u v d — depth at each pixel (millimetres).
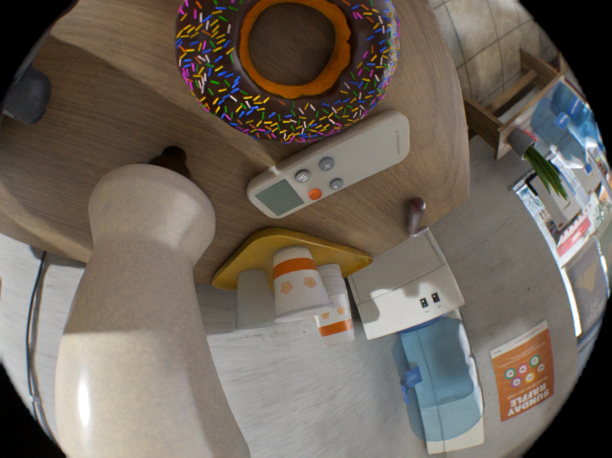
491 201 844
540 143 530
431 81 92
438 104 108
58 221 107
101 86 53
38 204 80
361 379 454
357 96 74
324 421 302
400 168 168
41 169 62
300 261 233
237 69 59
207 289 326
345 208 209
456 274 951
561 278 382
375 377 498
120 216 51
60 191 87
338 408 346
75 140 67
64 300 135
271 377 306
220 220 180
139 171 55
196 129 100
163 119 87
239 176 141
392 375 566
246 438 199
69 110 50
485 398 518
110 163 94
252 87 67
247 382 271
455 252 987
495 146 672
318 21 61
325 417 311
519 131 503
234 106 71
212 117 97
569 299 295
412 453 356
